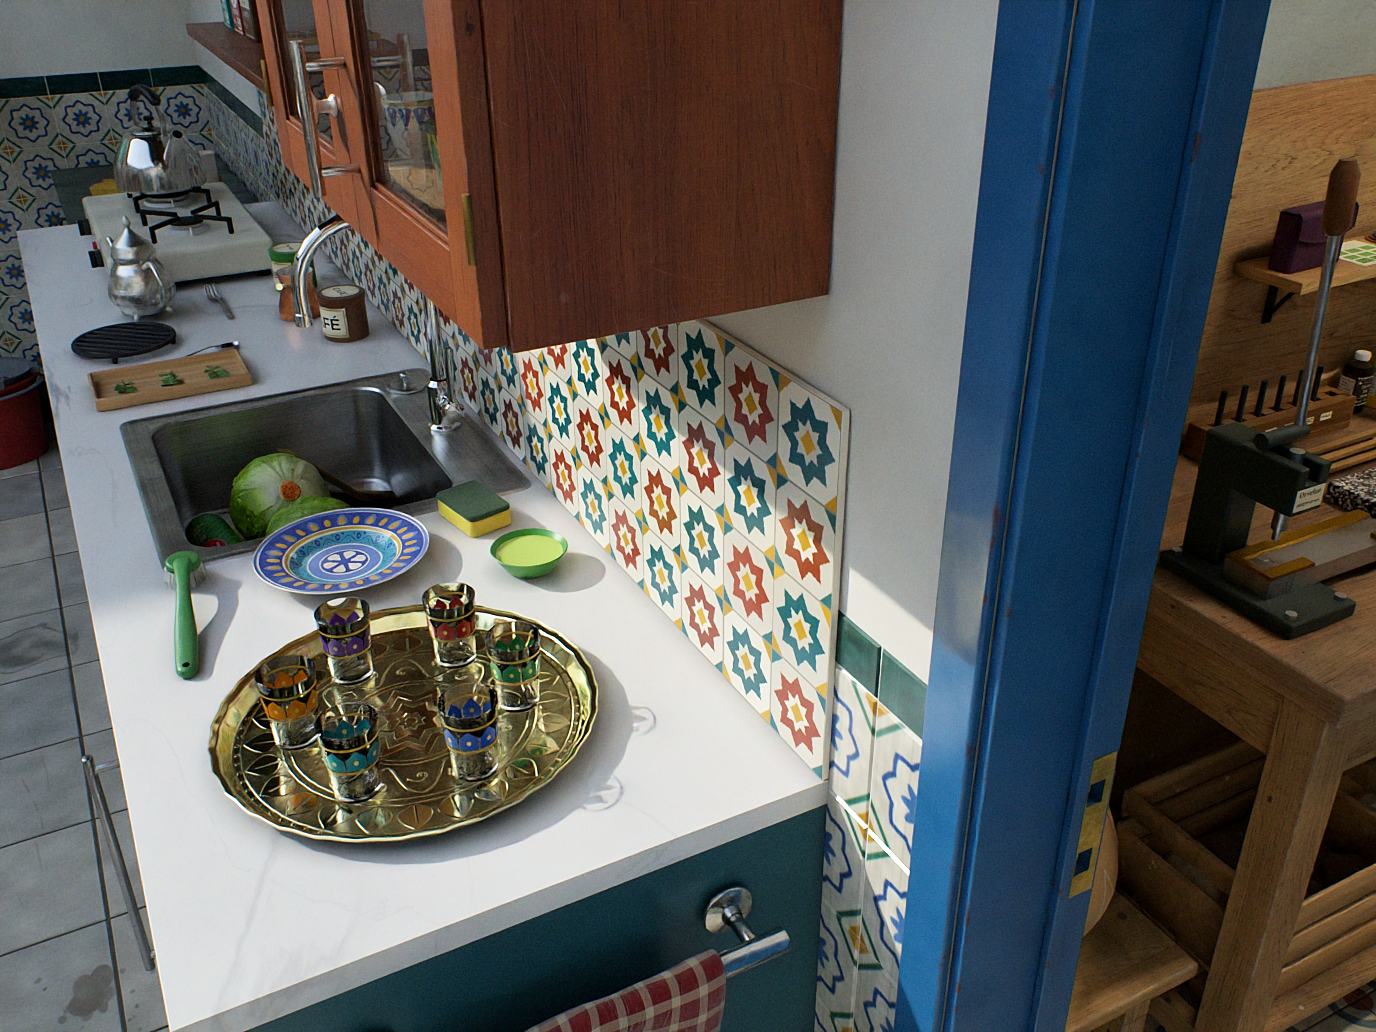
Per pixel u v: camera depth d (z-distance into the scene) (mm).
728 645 1352
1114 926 1777
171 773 1250
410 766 1252
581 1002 1196
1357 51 1857
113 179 3497
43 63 3807
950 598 959
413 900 1096
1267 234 1904
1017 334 822
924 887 1096
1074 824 1066
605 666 1405
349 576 1571
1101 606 969
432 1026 1114
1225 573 1614
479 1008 1133
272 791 1221
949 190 867
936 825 1054
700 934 1238
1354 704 1438
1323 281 1471
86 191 3648
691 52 881
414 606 1481
